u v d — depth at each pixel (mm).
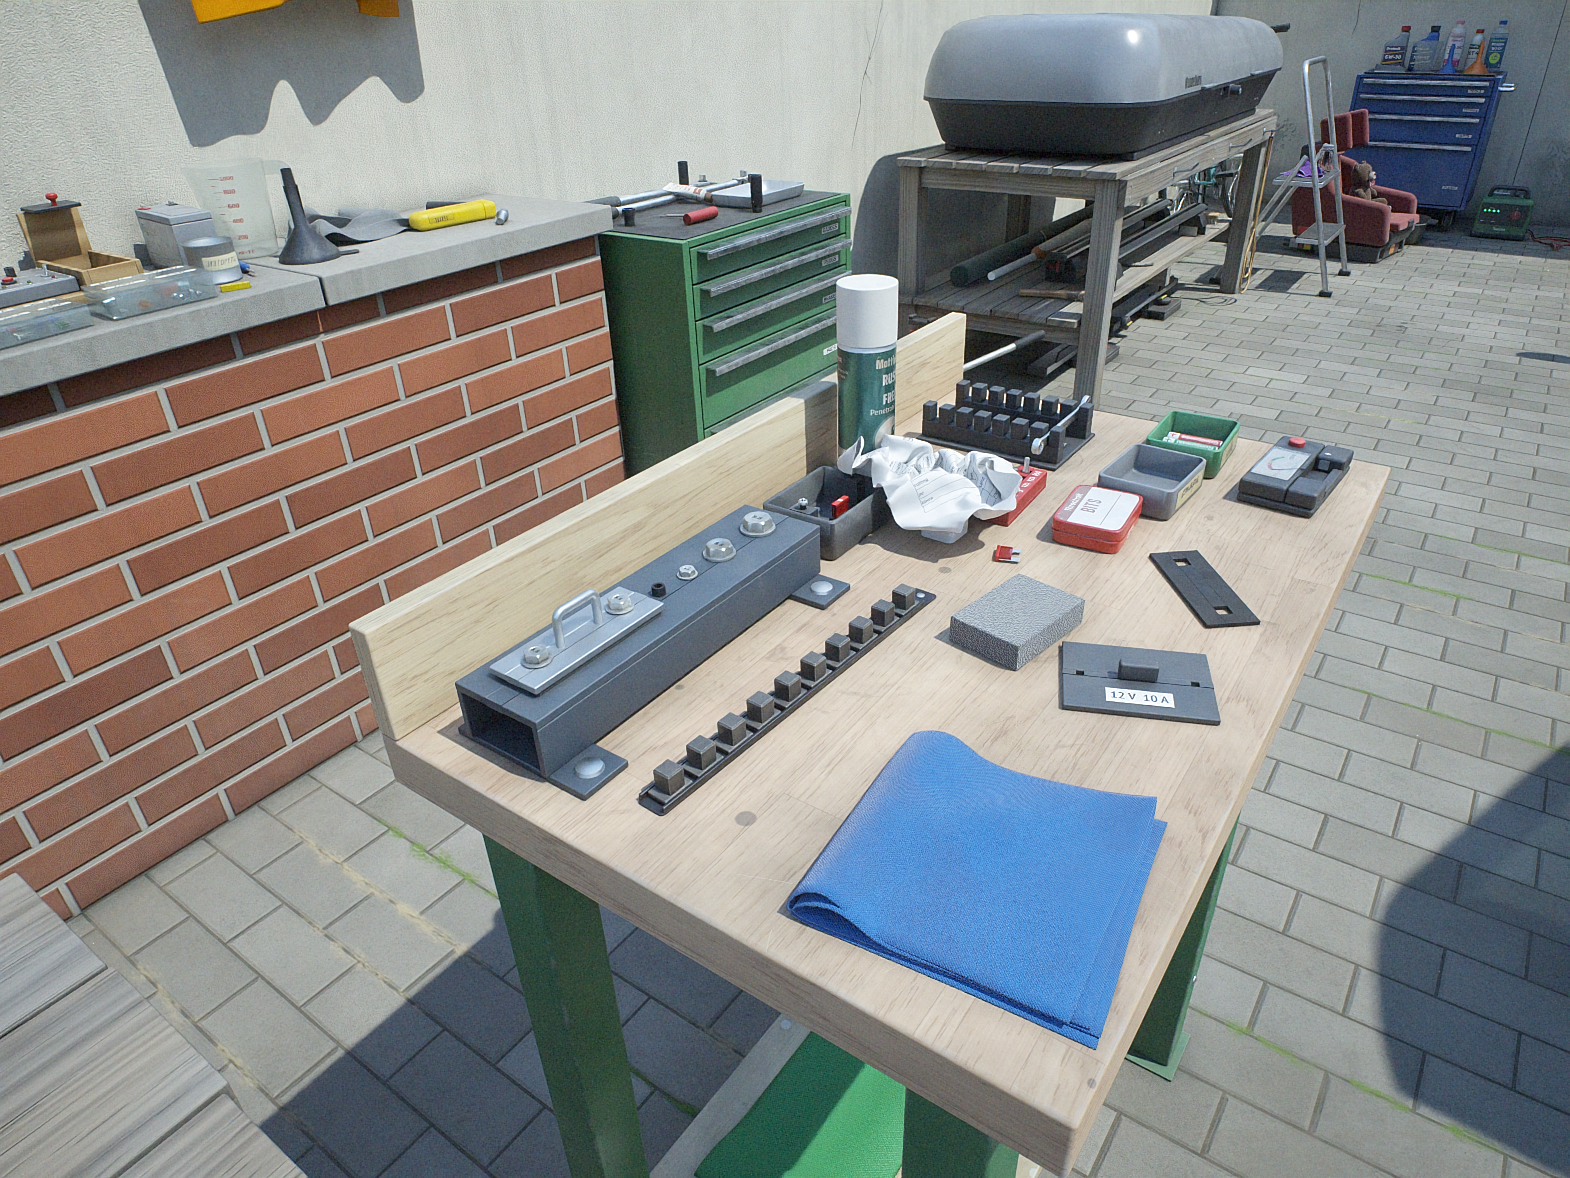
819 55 3046
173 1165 431
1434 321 4023
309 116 1870
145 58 1628
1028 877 498
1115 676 641
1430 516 2580
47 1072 472
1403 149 5307
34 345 1306
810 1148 1023
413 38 1992
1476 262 4828
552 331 2042
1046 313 3214
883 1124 1037
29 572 1389
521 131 2260
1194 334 3965
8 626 1386
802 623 716
